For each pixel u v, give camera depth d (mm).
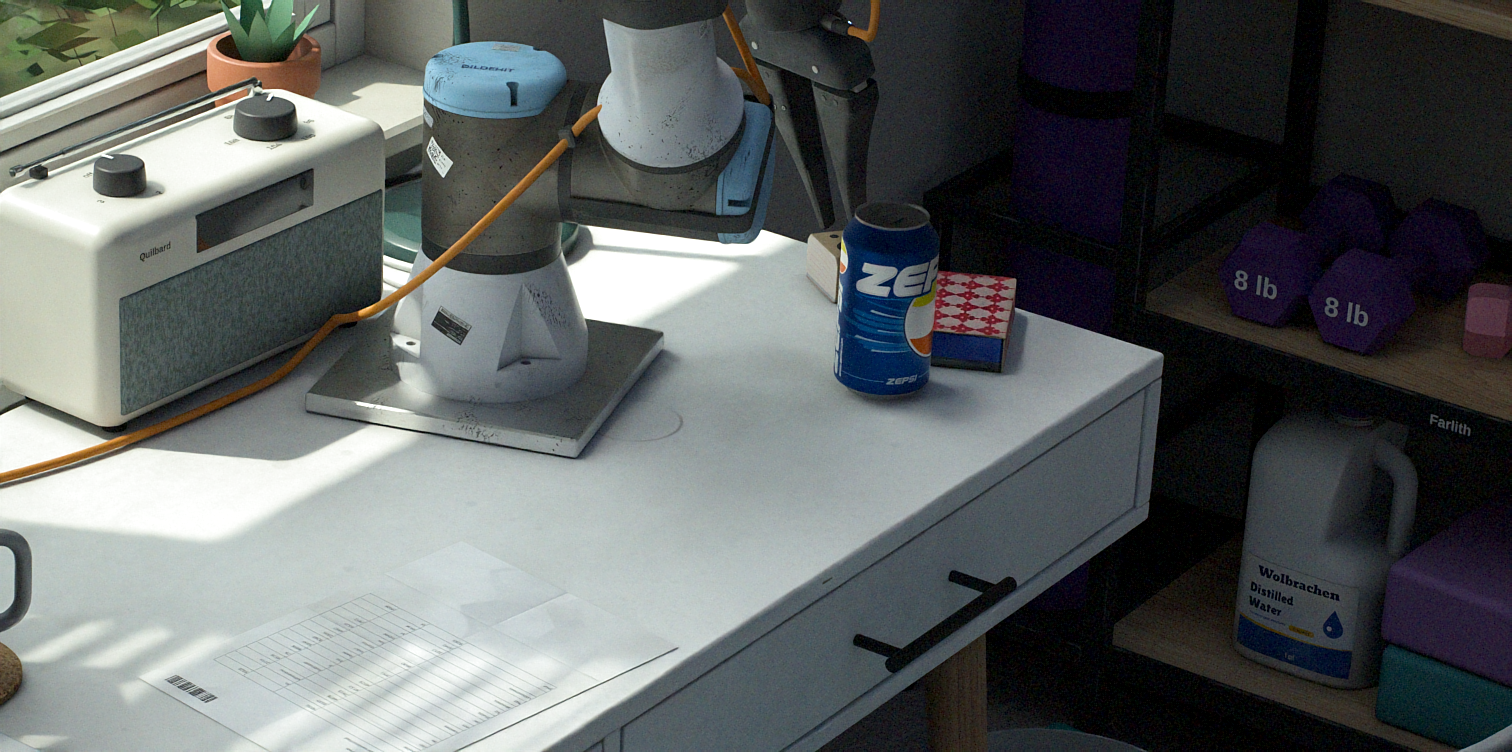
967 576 2574
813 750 2488
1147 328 3551
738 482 2540
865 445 2598
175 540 2428
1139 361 2739
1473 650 3521
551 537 2458
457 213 2564
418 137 2962
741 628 2371
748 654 2390
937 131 3685
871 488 2542
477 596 2382
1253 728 3811
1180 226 3608
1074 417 2664
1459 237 3604
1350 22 3736
